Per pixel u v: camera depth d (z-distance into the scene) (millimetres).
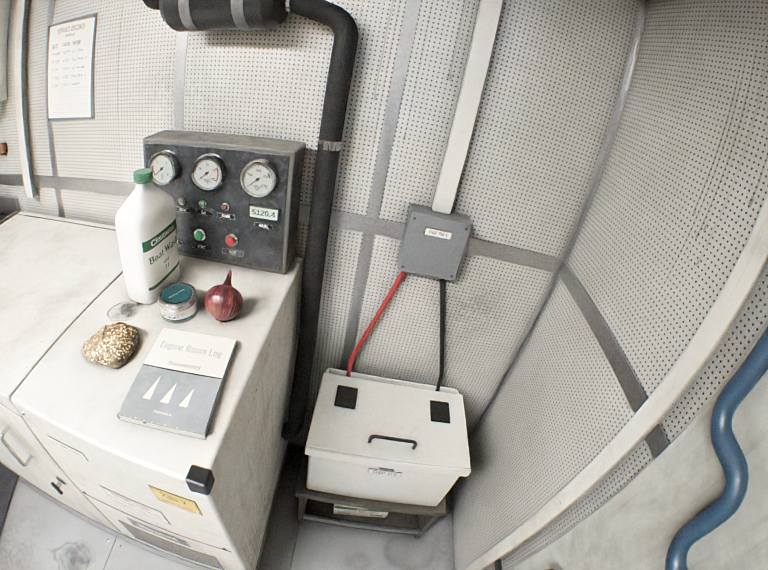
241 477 629
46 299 631
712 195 419
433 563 1143
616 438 525
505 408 1130
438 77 721
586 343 762
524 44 655
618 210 702
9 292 610
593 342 735
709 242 426
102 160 860
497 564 638
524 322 1058
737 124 346
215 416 526
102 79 726
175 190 769
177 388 533
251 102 775
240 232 819
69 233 864
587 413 694
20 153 801
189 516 522
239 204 781
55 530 850
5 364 463
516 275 974
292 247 891
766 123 283
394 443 947
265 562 1051
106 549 890
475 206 880
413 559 1151
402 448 937
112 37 662
